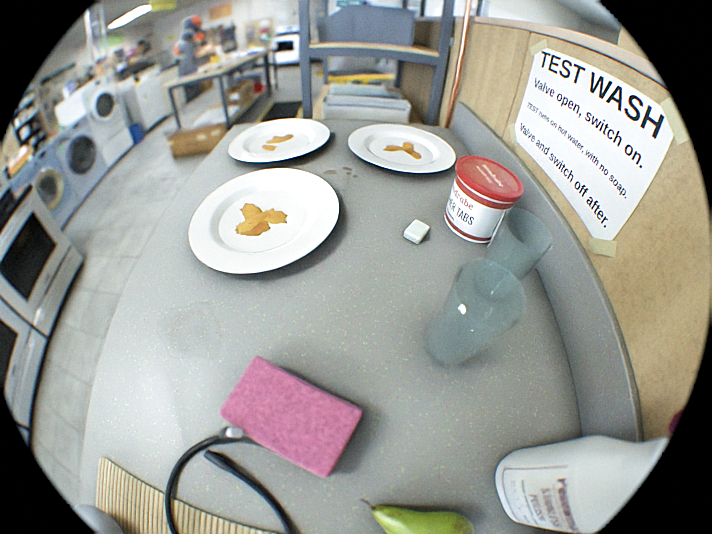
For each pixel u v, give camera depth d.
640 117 0.111
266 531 0.141
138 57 3.960
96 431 0.166
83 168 1.908
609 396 0.156
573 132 0.236
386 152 0.512
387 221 0.385
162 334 0.262
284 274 0.323
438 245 0.359
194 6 4.018
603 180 0.200
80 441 0.664
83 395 0.849
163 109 3.336
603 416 0.155
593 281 0.215
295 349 0.264
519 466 0.145
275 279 0.318
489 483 0.169
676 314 0.094
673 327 0.096
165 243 0.353
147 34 4.050
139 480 0.145
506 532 0.126
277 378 0.212
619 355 0.157
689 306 0.077
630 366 0.143
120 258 1.495
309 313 0.291
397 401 0.232
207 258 0.312
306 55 0.619
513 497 0.134
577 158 0.241
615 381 0.154
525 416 0.209
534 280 0.324
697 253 0.069
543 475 0.110
